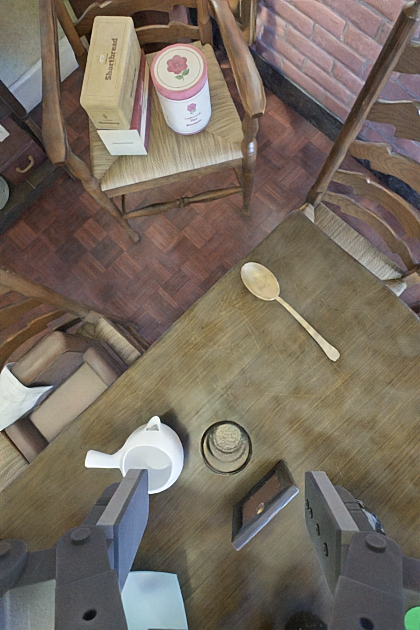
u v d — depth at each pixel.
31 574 0.085
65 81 1.631
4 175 1.334
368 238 1.408
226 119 1.036
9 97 1.083
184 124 0.990
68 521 0.608
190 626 0.568
